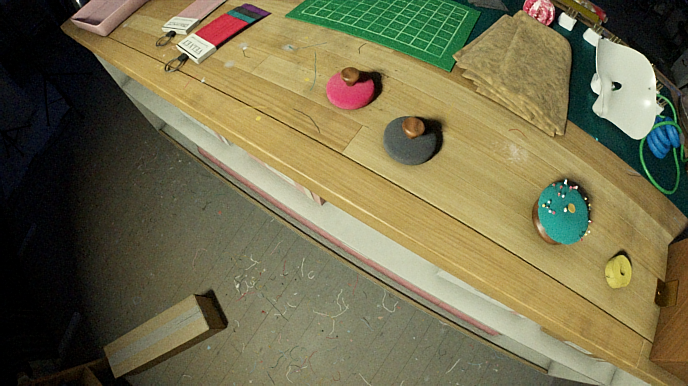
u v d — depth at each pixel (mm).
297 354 1045
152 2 530
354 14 438
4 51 1964
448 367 1013
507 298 274
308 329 1087
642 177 322
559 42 380
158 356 871
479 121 352
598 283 265
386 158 330
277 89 374
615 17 2276
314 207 756
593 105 356
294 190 774
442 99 365
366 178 320
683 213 294
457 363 1018
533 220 294
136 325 1054
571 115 362
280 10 456
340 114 355
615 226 292
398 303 1126
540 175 322
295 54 402
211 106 366
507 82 341
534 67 356
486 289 288
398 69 386
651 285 255
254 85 378
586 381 626
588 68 414
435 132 344
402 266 695
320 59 396
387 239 722
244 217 1272
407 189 315
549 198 267
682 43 1696
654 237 282
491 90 361
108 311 1067
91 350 972
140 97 943
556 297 263
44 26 2287
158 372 974
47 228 1230
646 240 281
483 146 337
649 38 2210
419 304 996
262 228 1252
